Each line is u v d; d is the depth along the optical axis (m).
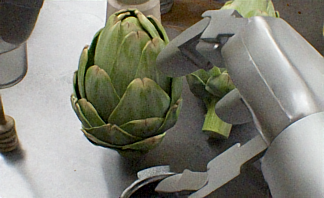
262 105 0.269
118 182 0.457
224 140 0.496
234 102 0.391
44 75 0.547
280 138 0.246
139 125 0.402
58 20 0.613
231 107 0.393
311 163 0.221
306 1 0.662
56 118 0.506
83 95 0.413
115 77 0.397
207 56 0.347
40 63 0.560
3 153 0.473
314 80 0.262
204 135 0.499
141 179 0.370
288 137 0.242
